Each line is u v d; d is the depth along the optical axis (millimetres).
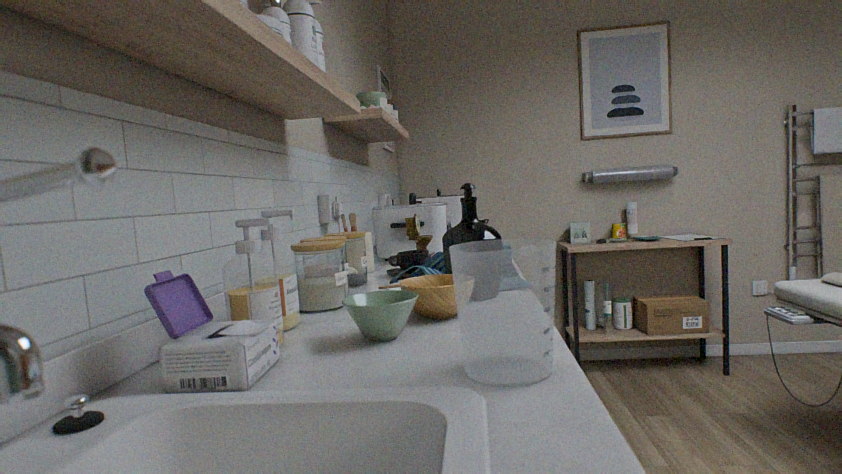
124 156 681
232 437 504
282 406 502
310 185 1456
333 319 900
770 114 3002
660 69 3023
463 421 433
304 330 835
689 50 3011
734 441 2124
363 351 696
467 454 378
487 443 395
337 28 1905
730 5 2966
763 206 3055
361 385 568
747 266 3097
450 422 433
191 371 567
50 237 555
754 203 3058
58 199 569
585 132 3099
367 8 2531
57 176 274
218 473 502
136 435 478
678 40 3011
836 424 2209
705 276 3126
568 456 388
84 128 613
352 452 490
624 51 3033
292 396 516
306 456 494
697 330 2862
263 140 1143
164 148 771
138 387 611
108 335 631
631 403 2558
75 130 599
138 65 734
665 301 2910
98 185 276
